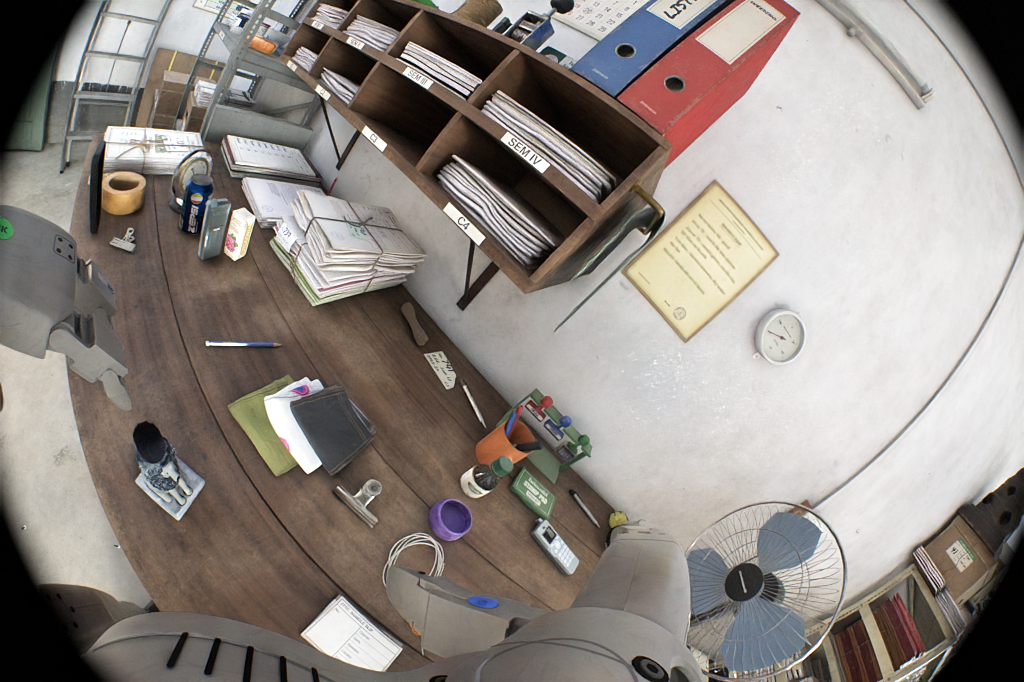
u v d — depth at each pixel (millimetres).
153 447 127
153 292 272
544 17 315
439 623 77
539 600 416
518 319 764
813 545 326
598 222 358
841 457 510
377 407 509
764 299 545
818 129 391
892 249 371
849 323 463
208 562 163
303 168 766
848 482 495
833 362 496
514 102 347
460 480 512
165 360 252
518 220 406
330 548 286
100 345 65
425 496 447
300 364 444
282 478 305
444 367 723
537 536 514
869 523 468
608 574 80
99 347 64
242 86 1064
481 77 583
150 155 308
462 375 752
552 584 458
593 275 676
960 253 241
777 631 264
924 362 359
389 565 318
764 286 540
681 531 729
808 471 557
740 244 538
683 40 250
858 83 288
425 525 407
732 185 518
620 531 172
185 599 114
